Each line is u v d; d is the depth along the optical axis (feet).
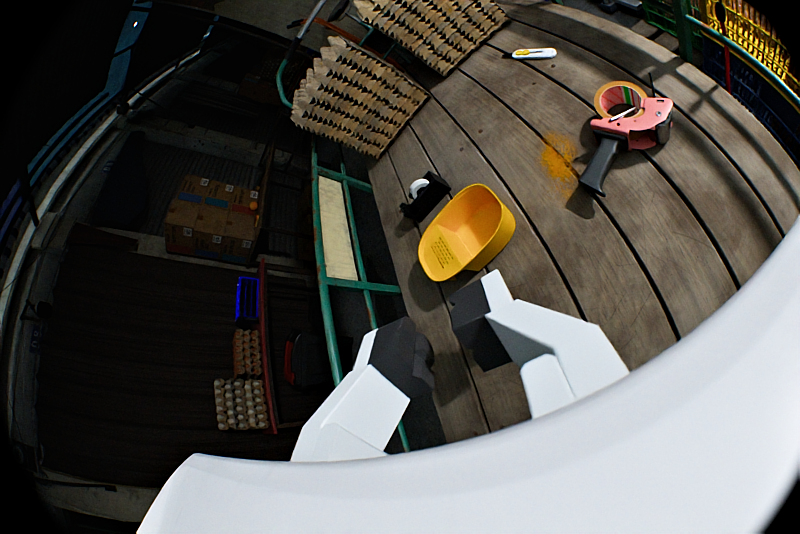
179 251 5.527
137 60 3.525
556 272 1.325
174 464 3.002
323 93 1.968
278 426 3.905
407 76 2.567
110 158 4.814
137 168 4.929
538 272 1.406
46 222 2.230
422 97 2.301
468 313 0.184
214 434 4.047
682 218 0.800
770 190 0.357
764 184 0.385
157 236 5.451
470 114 1.938
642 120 0.803
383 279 5.842
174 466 2.976
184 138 7.631
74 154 3.168
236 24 11.009
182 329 4.940
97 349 2.928
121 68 3.265
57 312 2.200
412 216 2.124
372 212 6.618
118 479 1.808
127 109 5.224
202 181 6.077
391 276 5.639
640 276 0.964
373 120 2.393
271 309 7.068
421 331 2.043
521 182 1.547
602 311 1.098
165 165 7.068
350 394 0.185
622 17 1.967
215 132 8.863
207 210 5.680
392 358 0.200
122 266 4.149
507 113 1.659
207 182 6.197
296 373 5.275
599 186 1.048
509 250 1.569
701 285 0.709
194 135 7.933
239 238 6.076
